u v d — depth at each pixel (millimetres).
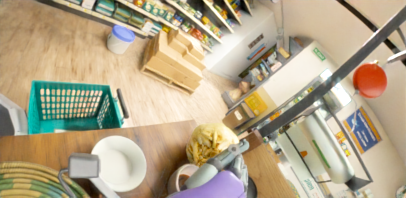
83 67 981
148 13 1812
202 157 249
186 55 1906
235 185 129
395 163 1178
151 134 268
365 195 1318
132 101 1253
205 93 2722
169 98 1756
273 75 2613
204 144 248
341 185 1680
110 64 1287
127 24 1776
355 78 526
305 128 371
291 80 2419
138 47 1930
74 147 138
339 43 1529
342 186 1665
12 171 61
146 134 258
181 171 215
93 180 75
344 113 1837
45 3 827
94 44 1233
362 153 1557
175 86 2013
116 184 148
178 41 1940
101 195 128
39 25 720
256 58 4847
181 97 1988
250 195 199
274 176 319
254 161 353
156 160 236
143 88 1492
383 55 855
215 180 129
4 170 56
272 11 2948
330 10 1236
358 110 1685
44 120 496
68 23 1033
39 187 75
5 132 247
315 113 357
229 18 3513
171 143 293
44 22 775
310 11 1651
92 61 1102
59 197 85
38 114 442
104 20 1500
